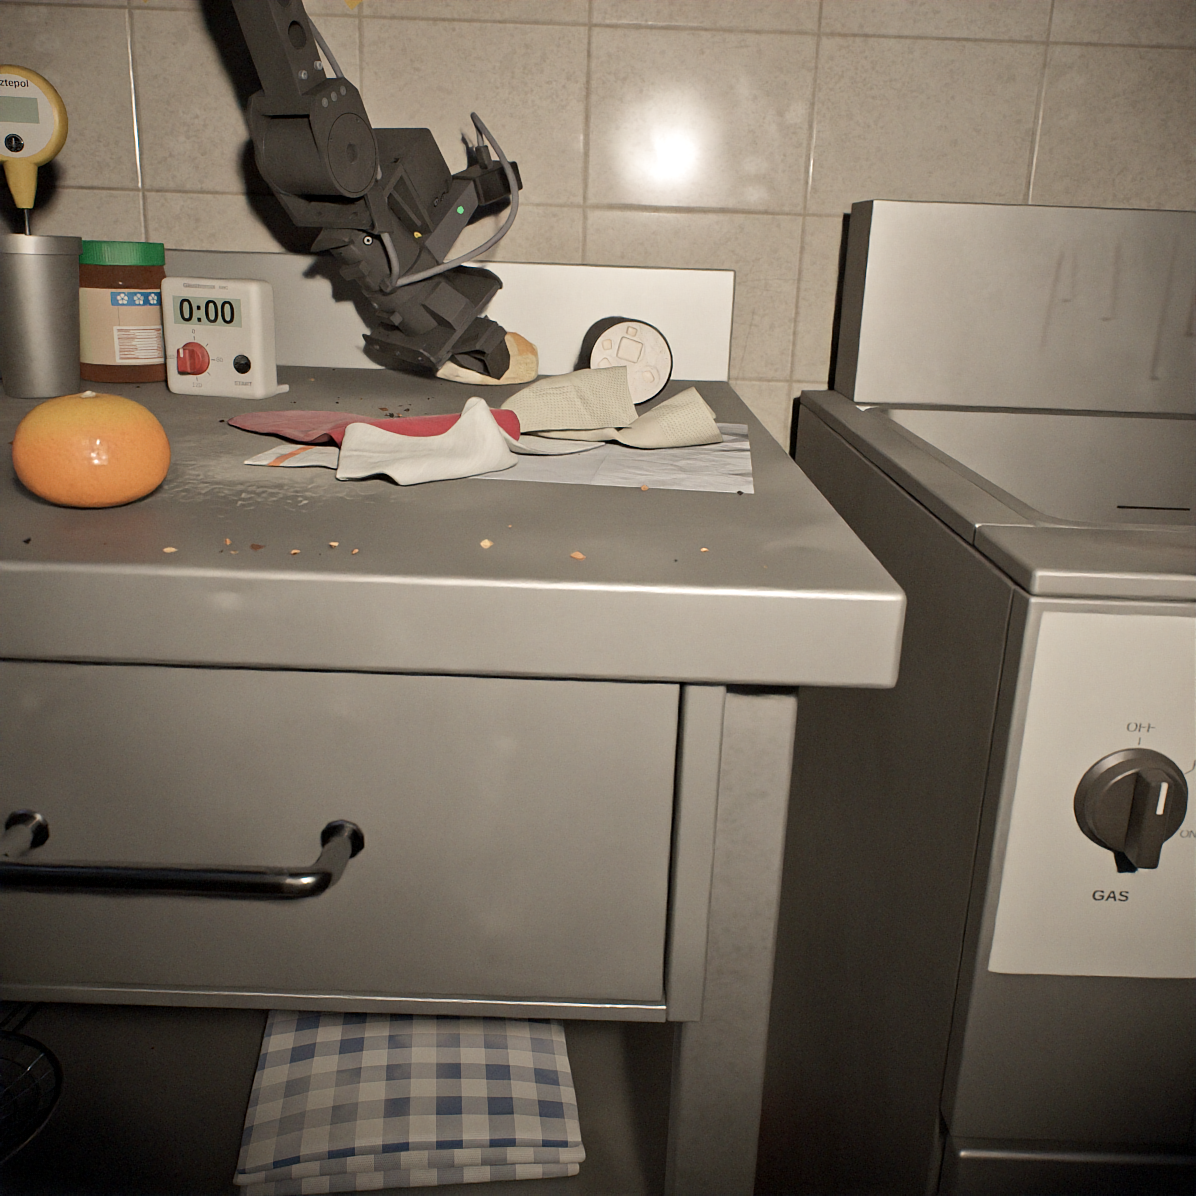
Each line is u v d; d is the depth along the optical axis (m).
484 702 0.458
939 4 1.008
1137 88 1.027
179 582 0.432
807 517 0.545
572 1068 0.765
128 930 0.488
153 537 0.468
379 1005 0.498
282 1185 0.652
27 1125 0.673
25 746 0.464
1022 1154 0.555
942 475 0.661
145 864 0.440
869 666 0.440
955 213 0.920
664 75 1.025
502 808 0.471
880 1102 0.681
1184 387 0.959
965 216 0.921
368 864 0.479
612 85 1.028
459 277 0.970
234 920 0.487
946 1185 0.567
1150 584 0.472
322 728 0.461
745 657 0.439
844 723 0.814
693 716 0.459
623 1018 0.500
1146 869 0.509
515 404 0.695
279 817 0.473
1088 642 0.479
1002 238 0.925
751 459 0.689
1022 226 0.923
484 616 0.435
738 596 0.432
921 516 0.638
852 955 0.765
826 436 0.916
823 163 1.046
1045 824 0.503
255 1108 0.689
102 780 0.468
